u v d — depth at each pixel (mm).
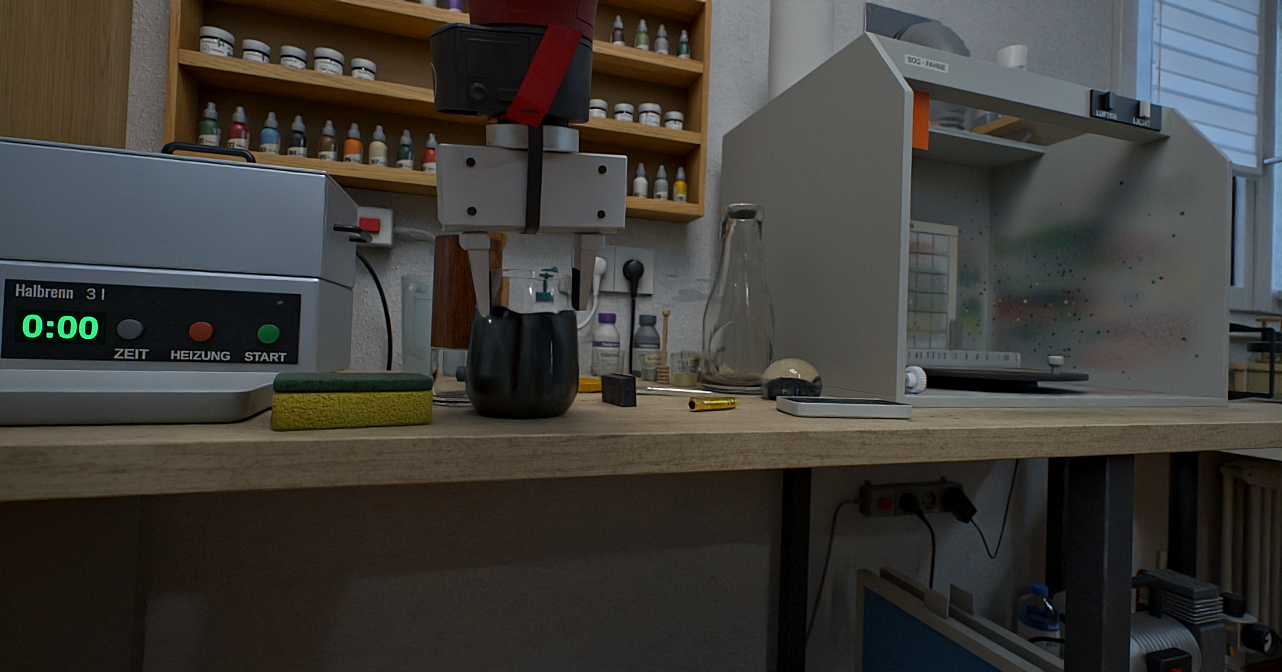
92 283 538
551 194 413
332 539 916
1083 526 590
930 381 827
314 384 365
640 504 1080
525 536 1013
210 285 567
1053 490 1337
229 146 826
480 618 988
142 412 358
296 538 900
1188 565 1290
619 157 425
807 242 806
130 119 836
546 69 371
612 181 428
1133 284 928
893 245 646
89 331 537
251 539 881
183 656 853
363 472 349
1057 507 1326
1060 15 1436
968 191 1167
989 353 924
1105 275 969
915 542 1285
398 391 392
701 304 1122
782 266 866
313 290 592
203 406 369
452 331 501
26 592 585
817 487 1204
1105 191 974
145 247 552
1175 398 782
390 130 940
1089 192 999
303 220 590
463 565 979
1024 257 1109
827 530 1212
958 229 1158
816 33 971
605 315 954
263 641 886
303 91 868
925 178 1132
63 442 304
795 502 1089
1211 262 833
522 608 1010
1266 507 1516
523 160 400
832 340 744
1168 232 885
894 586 970
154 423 364
